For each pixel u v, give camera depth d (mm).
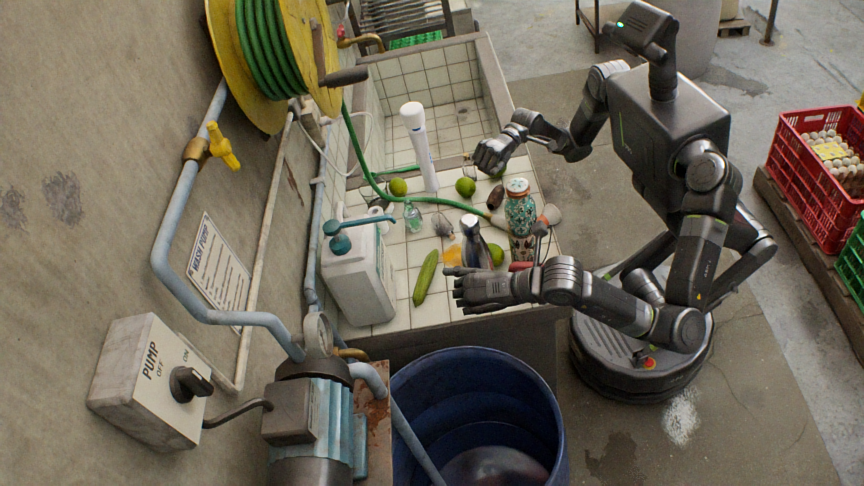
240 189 926
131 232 593
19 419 382
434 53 2198
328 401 741
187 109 767
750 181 2434
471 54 2215
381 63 2215
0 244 391
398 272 1417
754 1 3567
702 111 1045
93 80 543
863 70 2845
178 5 762
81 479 439
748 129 2668
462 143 2198
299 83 928
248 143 990
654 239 1792
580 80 3200
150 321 517
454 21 3118
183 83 761
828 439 1634
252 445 800
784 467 1615
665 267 1918
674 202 1182
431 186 1570
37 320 425
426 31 2246
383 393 864
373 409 865
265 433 667
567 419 1898
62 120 487
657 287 1740
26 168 431
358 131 1872
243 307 856
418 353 1391
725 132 1053
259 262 921
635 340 1760
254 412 831
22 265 415
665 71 1035
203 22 836
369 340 1317
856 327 1763
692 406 1826
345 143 1777
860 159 2101
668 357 1696
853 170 1939
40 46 454
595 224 2441
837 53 2997
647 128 1104
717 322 2008
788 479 1587
